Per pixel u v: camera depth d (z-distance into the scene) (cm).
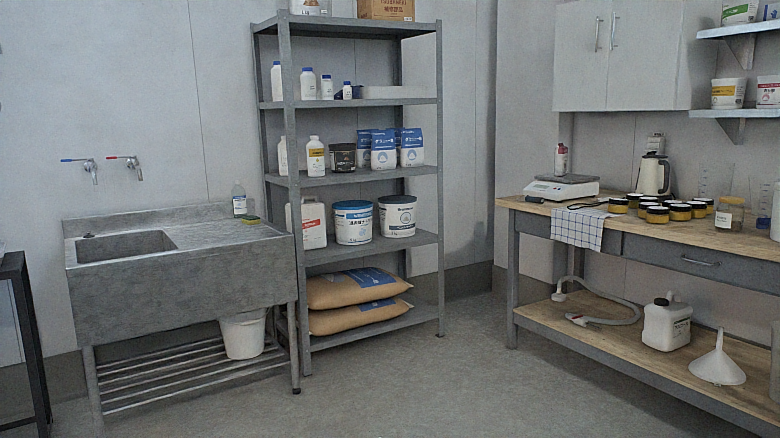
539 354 305.8
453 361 300.2
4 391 261.2
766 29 217.1
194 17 276.7
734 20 232.5
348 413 252.5
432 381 279.2
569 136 335.4
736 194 259.8
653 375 236.0
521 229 291.7
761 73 244.4
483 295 402.1
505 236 382.8
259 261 248.3
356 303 301.5
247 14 289.6
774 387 217.9
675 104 249.8
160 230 273.8
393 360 303.5
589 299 317.8
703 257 209.0
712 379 222.5
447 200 379.3
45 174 255.3
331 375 288.7
